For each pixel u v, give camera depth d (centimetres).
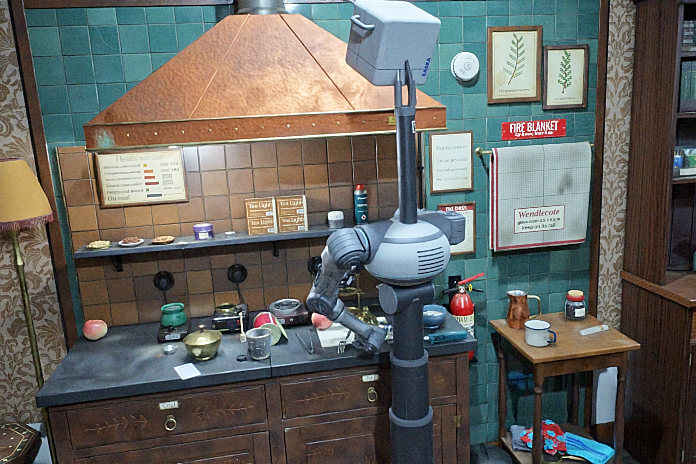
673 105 228.6
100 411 182.0
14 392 229.2
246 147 224.9
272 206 221.3
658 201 241.6
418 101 185.7
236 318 215.5
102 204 217.6
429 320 207.5
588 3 241.2
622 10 245.3
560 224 249.0
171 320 215.8
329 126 180.8
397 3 154.1
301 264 238.6
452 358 202.2
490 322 257.4
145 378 182.8
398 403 169.3
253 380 189.8
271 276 237.4
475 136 243.6
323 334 210.0
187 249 228.7
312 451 199.0
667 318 242.5
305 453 199.5
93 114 213.9
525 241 247.6
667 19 227.4
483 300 259.8
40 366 213.9
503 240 245.7
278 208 221.7
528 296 246.1
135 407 183.9
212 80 177.2
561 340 233.6
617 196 262.6
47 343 227.9
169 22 212.5
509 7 235.5
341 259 150.9
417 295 162.6
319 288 166.3
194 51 178.9
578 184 246.5
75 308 226.7
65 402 176.6
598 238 264.0
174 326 216.4
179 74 176.1
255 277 236.1
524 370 271.3
